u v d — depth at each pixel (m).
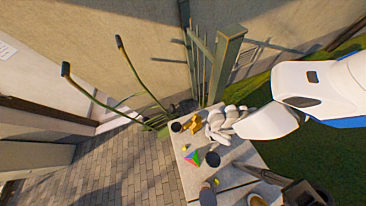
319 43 1.325
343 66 0.105
